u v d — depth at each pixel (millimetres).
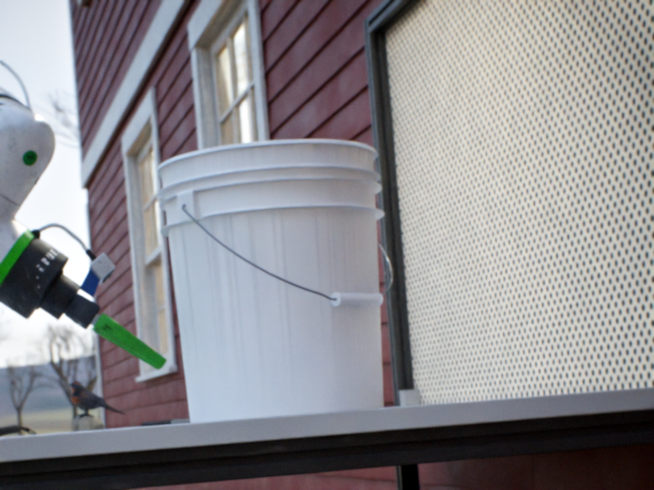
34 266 1880
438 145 3089
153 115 7102
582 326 2463
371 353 1955
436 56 3062
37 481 1679
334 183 1911
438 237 3130
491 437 1798
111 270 1899
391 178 3373
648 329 2235
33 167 1882
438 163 3097
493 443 1799
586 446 1814
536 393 2674
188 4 6108
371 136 3762
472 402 1774
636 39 2206
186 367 1987
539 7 2540
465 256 2980
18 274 1877
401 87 3299
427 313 3236
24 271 1877
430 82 3109
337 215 1912
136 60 7403
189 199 1913
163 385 7585
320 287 1897
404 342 3365
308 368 1891
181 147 6549
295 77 4484
